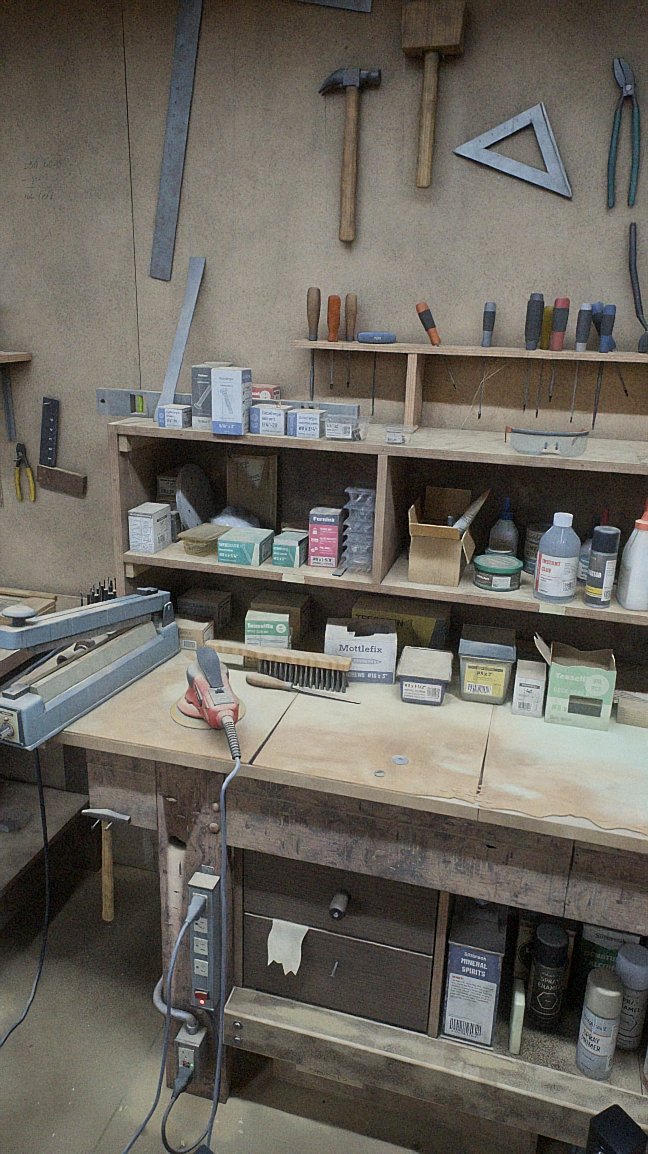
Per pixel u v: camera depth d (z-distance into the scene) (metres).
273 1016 1.638
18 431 2.121
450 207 1.684
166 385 1.791
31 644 1.448
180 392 1.966
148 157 1.821
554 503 1.794
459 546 1.630
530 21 1.554
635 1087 1.528
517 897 1.416
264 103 1.722
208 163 1.789
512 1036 1.568
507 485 1.810
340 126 1.695
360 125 1.685
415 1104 1.714
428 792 1.378
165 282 1.895
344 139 1.678
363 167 1.706
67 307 1.980
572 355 1.589
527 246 1.667
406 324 1.776
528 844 1.378
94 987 2.042
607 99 1.557
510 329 1.722
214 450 1.975
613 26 1.522
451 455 1.543
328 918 1.591
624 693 1.708
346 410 1.696
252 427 1.657
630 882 1.354
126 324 1.952
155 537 1.808
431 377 1.795
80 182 1.879
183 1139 1.689
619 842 1.297
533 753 1.510
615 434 1.728
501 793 1.382
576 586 1.687
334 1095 1.769
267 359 1.883
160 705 1.642
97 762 1.580
